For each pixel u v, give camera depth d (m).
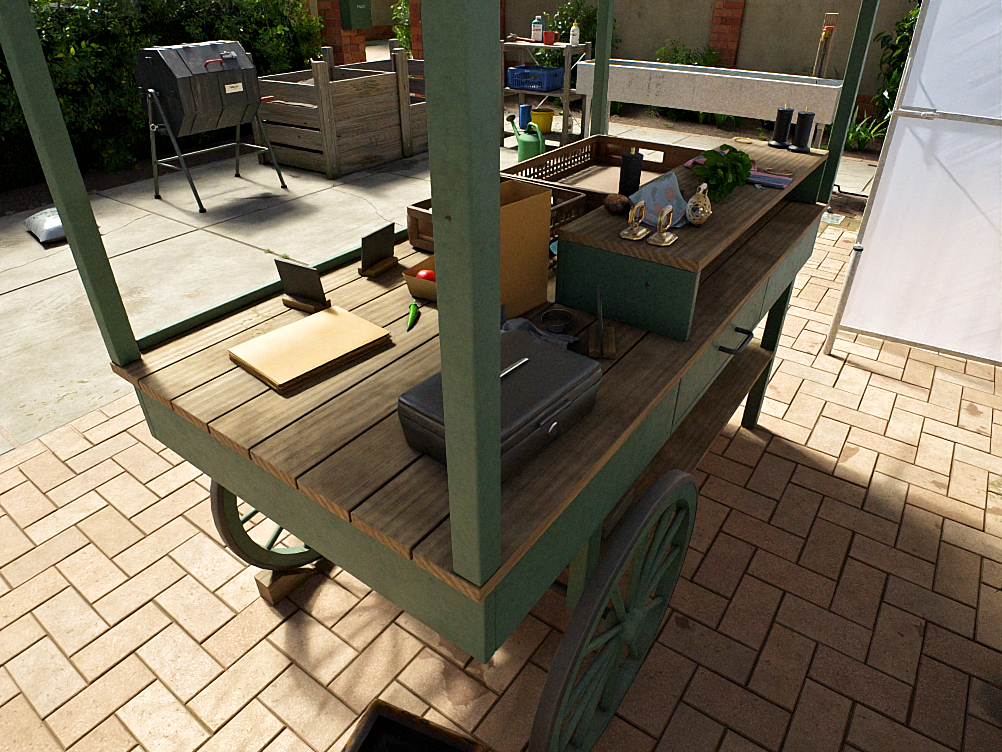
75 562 1.692
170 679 1.407
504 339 0.944
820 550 1.734
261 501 0.962
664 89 4.710
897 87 6.007
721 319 1.179
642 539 1.017
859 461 2.055
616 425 0.902
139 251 3.657
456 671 1.436
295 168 5.223
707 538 1.779
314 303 1.199
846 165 5.388
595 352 1.052
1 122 4.505
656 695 1.383
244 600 1.599
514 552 0.704
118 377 2.495
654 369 1.029
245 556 1.464
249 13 6.024
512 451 0.777
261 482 0.929
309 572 1.656
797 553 1.728
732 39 7.142
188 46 3.997
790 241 1.531
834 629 1.518
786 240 1.536
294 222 4.065
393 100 5.177
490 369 0.536
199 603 1.586
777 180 1.430
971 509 1.860
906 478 1.983
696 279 1.040
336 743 1.292
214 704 1.359
